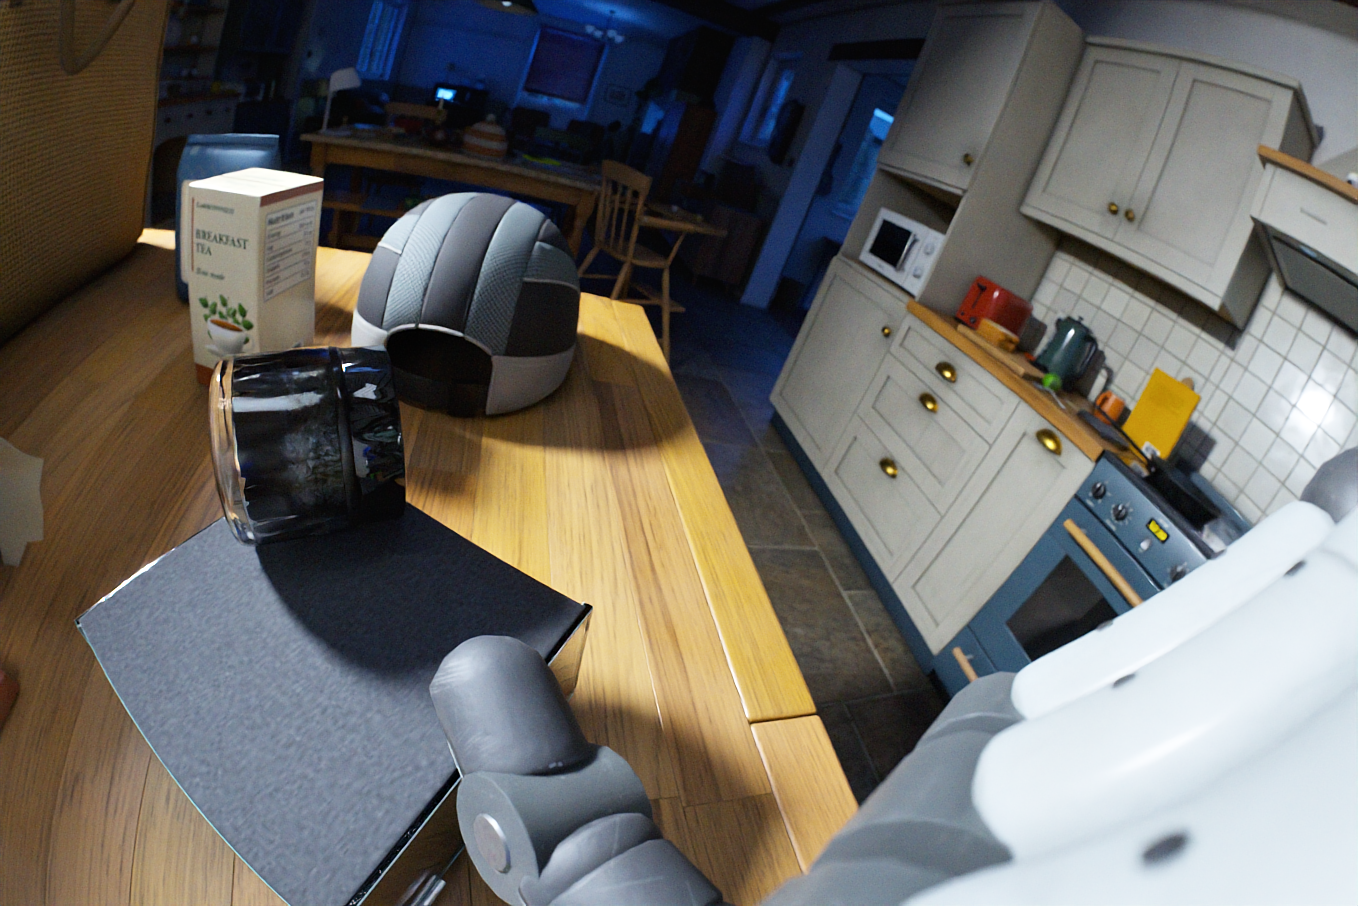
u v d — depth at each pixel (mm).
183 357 282
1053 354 1486
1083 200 1367
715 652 261
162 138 1758
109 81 209
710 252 4217
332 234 2228
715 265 4294
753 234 4205
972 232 1640
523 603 161
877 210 2131
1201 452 1176
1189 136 968
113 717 105
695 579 301
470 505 288
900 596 1616
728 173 4813
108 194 274
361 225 3242
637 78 8209
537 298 353
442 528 177
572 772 59
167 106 1660
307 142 4682
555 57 7850
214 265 229
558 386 418
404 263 314
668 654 251
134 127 272
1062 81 1339
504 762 56
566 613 163
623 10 5718
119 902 53
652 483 365
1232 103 800
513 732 59
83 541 147
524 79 7980
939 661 1394
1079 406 1383
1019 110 1391
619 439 397
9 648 84
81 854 55
